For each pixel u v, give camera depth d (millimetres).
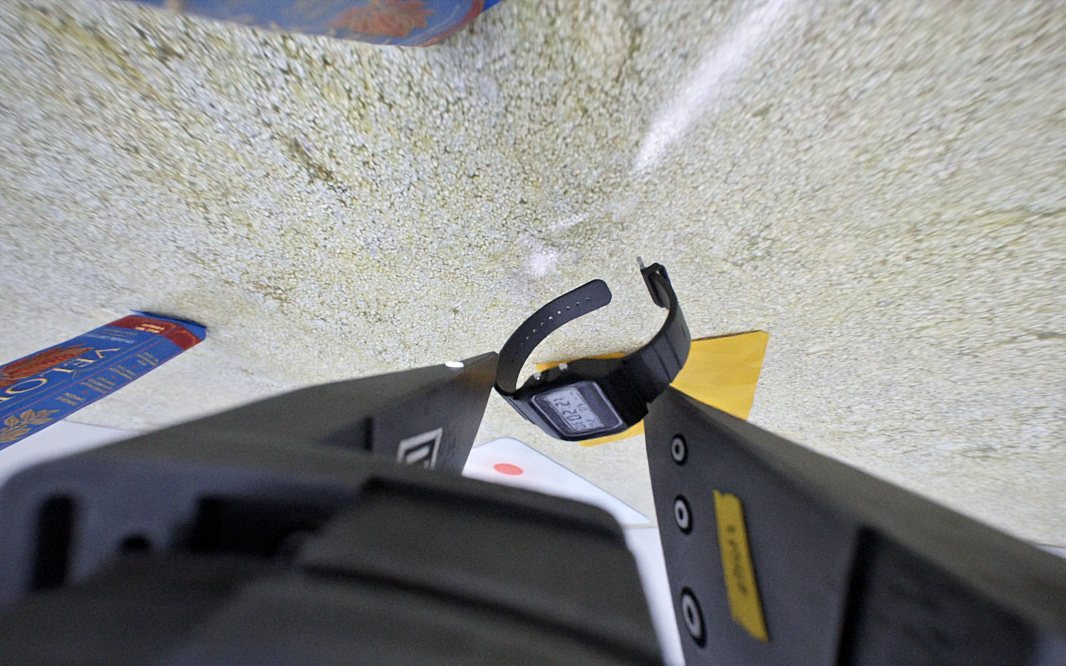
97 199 191
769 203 136
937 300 162
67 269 237
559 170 136
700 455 67
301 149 149
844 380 207
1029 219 137
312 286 214
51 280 248
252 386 340
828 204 135
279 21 56
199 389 358
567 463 383
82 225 207
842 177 128
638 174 133
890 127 119
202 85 140
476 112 126
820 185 130
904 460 260
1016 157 124
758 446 54
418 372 70
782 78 111
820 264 153
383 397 52
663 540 79
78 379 220
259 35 125
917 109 116
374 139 140
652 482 89
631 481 394
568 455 365
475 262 178
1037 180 129
